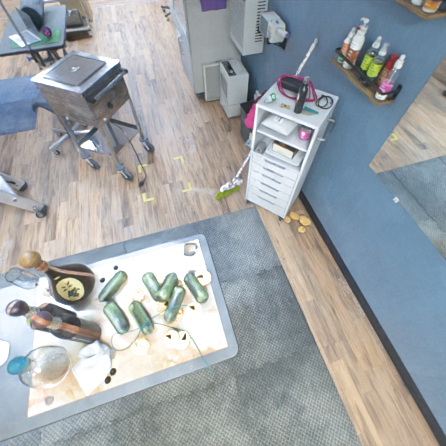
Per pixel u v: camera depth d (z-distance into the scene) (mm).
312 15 1603
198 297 1001
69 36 4108
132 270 1113
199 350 941
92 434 1491
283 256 2093
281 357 1700
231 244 2140
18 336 975
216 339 968
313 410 1550
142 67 3618
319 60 1646
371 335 1780
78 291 974
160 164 2634
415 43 1046
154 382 897
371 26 1222
